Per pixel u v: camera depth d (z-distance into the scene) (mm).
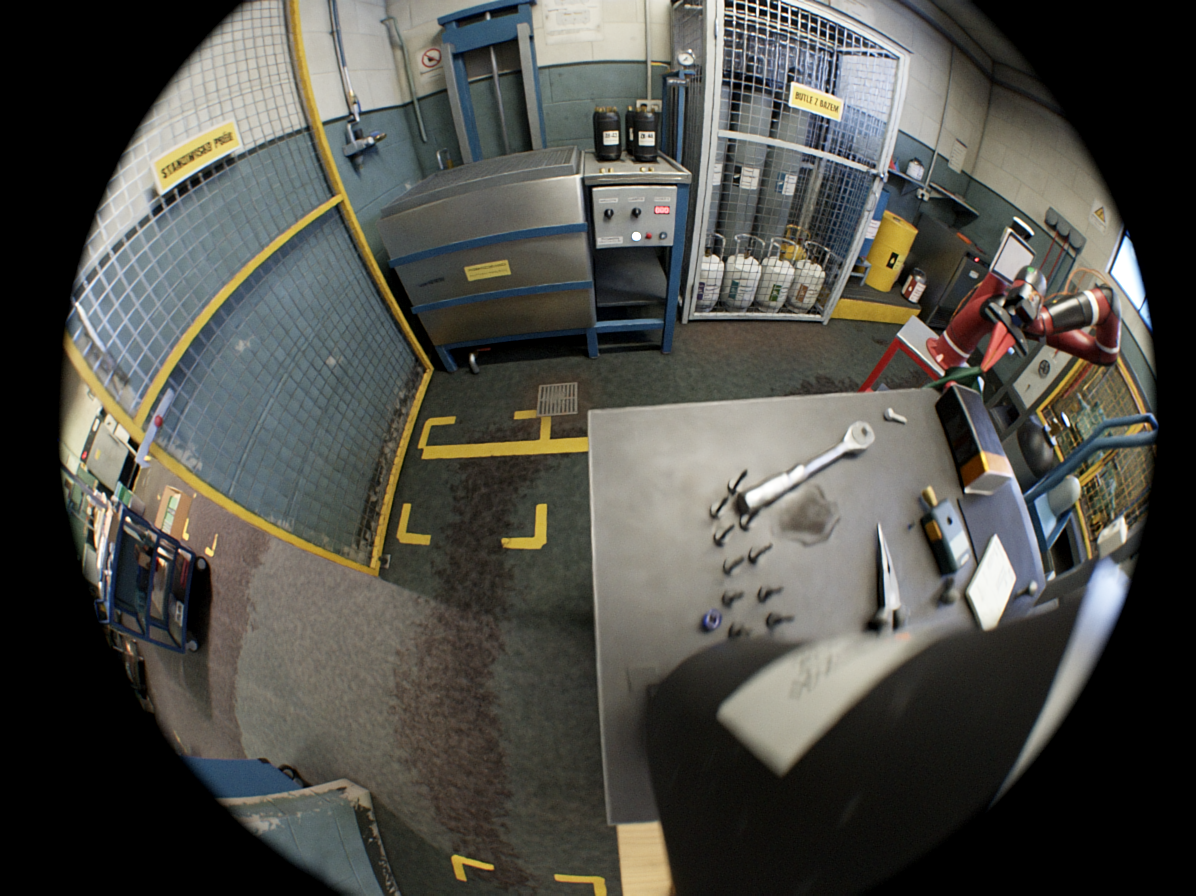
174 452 278
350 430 1068
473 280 1255
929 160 1135
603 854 371
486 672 845
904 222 1523
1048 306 225
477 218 1030
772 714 66
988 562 220
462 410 1544
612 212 1056
